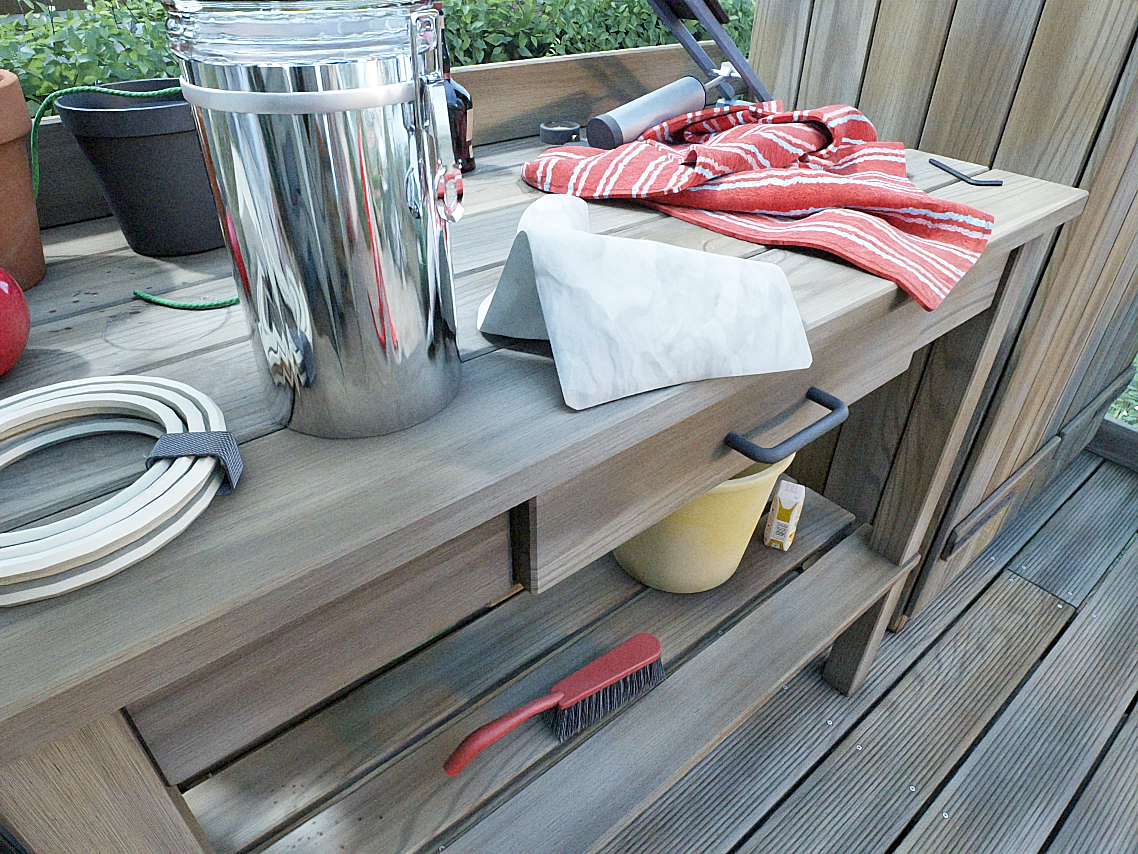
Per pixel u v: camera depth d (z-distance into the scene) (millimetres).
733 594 1009
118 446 377
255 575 304
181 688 329
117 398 374
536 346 472
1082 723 1199
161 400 377
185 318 498
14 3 4113
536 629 954
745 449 509
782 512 1036
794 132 759
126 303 517
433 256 362
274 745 812
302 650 368
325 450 377
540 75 897
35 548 283
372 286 342
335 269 332
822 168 777
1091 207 884
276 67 282
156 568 306
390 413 383
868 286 560
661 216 689
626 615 976
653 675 885
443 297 381
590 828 743
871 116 1025
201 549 316
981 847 1033
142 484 318
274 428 396
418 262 353
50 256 588
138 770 321
